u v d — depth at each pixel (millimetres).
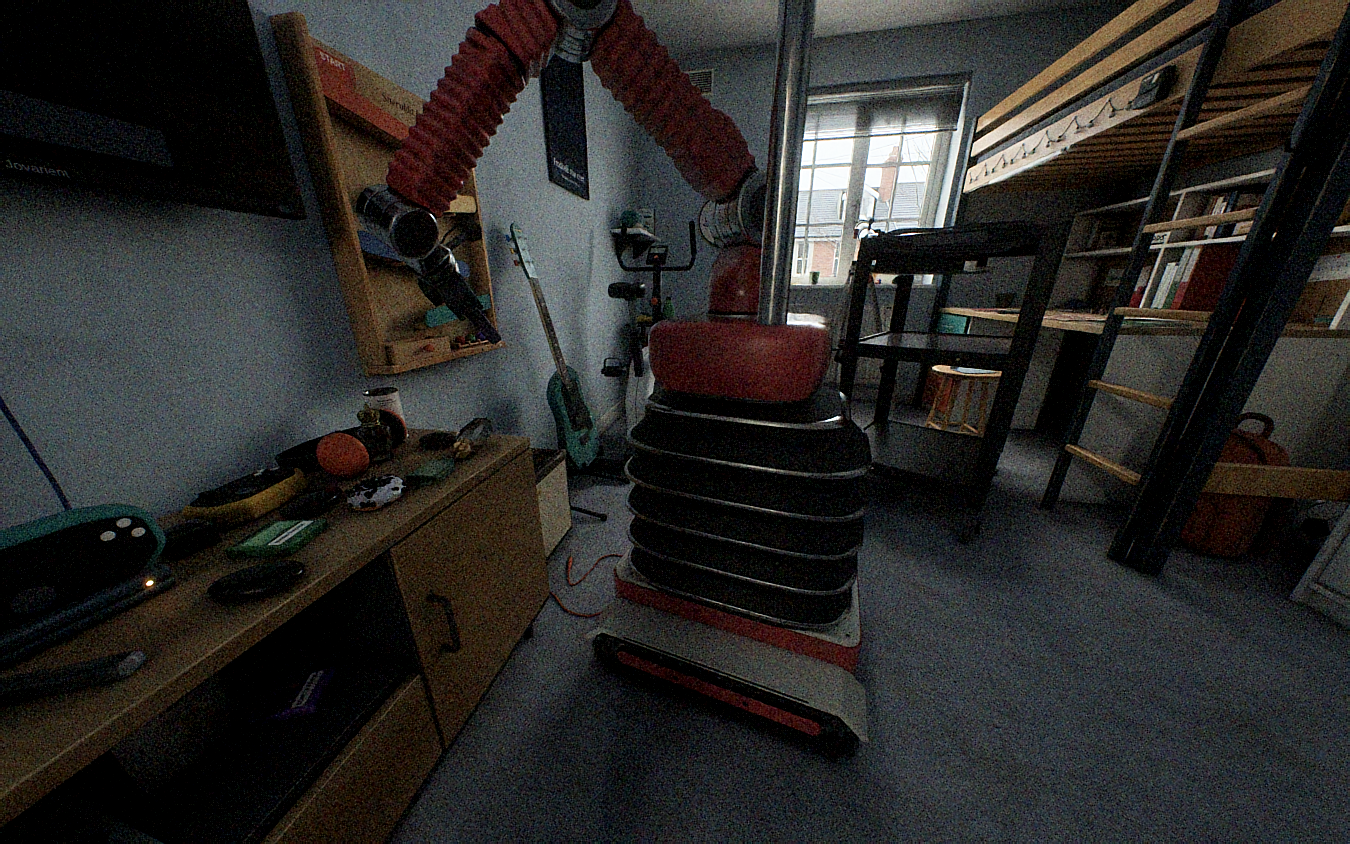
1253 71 1205
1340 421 1469
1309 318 1612
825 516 712
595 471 2060
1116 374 1558
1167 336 1487
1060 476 1639
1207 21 1340
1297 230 985
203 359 684
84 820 455
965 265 1343
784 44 520
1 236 494
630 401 2081
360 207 545
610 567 1355
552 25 541
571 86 1900
